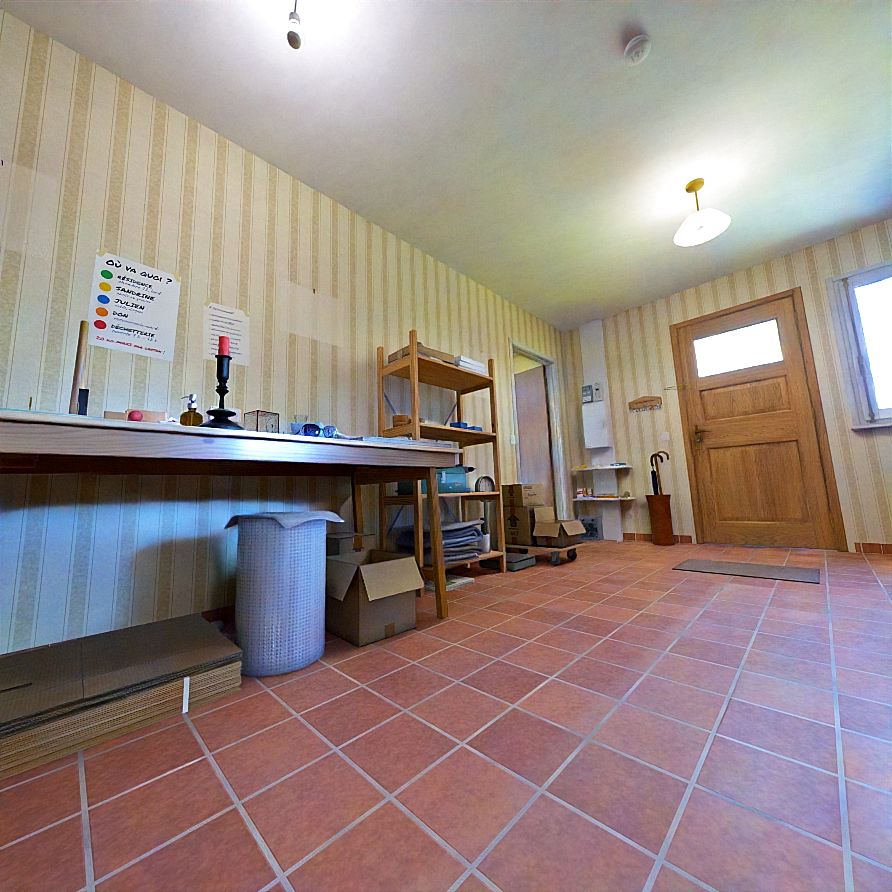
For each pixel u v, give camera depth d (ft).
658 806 2.156
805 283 10.357
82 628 4.654
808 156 7.482
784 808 2.111
